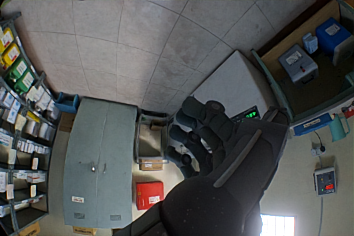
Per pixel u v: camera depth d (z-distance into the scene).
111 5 0.453
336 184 0.303
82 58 0.763
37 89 0.655
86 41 0.631
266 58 0.738
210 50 0.877
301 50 0.503
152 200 1.389
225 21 0.627
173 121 1.990
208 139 0.095
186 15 0.598
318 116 0.370
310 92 0.692
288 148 0.848
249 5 0.487
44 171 0.774
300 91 0.792
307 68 0.479
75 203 0.727
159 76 1.151
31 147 0.614
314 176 0.528
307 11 0.348
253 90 0.663
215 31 0.709
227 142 0.072
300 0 0.303
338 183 0.290
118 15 0.529
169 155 0.110
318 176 0.461
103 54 0.791
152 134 2.068
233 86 0.830
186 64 1.022
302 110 0.766
